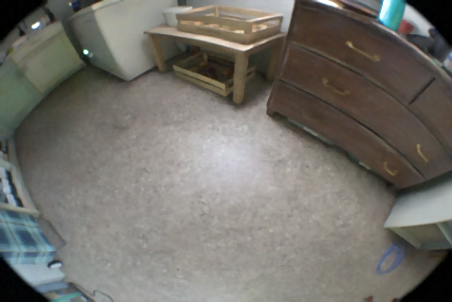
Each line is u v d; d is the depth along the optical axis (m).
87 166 0.865
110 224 0.723
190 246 0.693
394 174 0.611
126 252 0.657
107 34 0.664
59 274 0.441
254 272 0.624
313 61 0.505
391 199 0.749
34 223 0.522
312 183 0.824
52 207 0.730
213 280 0.604
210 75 1.081
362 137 0.649
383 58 0.305
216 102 1.046
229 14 0.786
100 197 0.787
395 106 0.412
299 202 0.783
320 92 0.614
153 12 0.725
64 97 1.153
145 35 0.877
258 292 0.558
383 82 0.380
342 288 0.498
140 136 0.947
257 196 0.802
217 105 1.035
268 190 0.814
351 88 0.499
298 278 0.587
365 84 0.440
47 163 0.866
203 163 0.877
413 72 0.254
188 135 0.946
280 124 0.975
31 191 0.760
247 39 0.603
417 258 0.446
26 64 0.671
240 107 1.028
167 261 0.650
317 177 0.837
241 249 0.687
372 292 0.400
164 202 0.789
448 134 0.260
